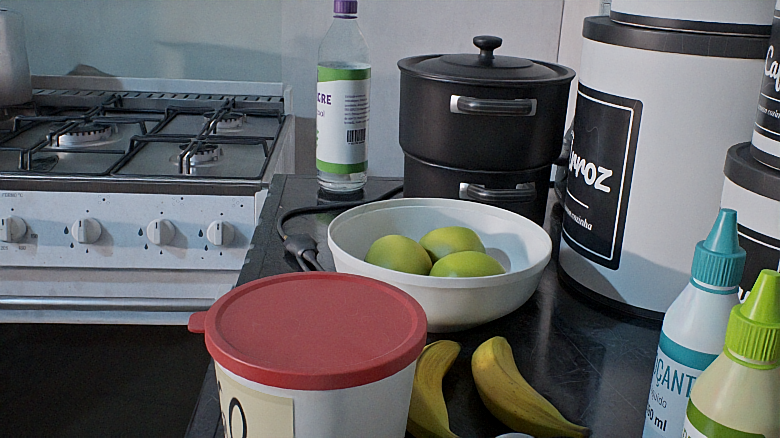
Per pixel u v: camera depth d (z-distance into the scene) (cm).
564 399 56.2
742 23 60.7
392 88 172.9
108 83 157.8
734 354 39.8
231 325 42.6
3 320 118.2
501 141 80.6
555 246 86.0
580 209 72.8
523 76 81.3
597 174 69.8
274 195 99.3
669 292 68.0
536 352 62.7
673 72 62.3
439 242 69.4
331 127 97.6
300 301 45.9
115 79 157.6
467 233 69.9
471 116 79.8
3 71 137.5
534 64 86.6
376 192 102.4
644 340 65.5
